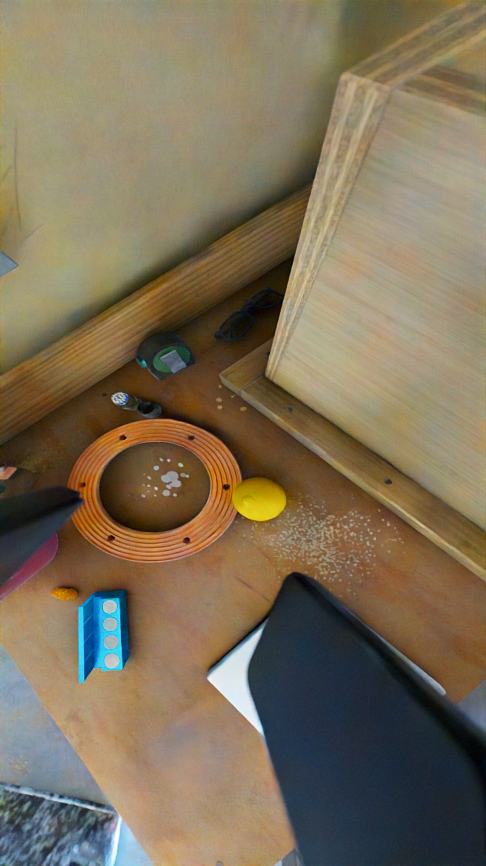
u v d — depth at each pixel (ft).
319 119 0.761
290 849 0.647
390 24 0.656
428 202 0.199
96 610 0.798
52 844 2.568
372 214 0.233
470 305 0.241
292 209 0.870
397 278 0.267
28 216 0.545
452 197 0.187
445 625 0.738
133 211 0.664
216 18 0.468
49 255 0.633
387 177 0.203
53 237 0.605
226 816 0.673
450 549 0.704
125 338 0.915
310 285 0.363
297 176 0.895
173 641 0.787
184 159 0.633
